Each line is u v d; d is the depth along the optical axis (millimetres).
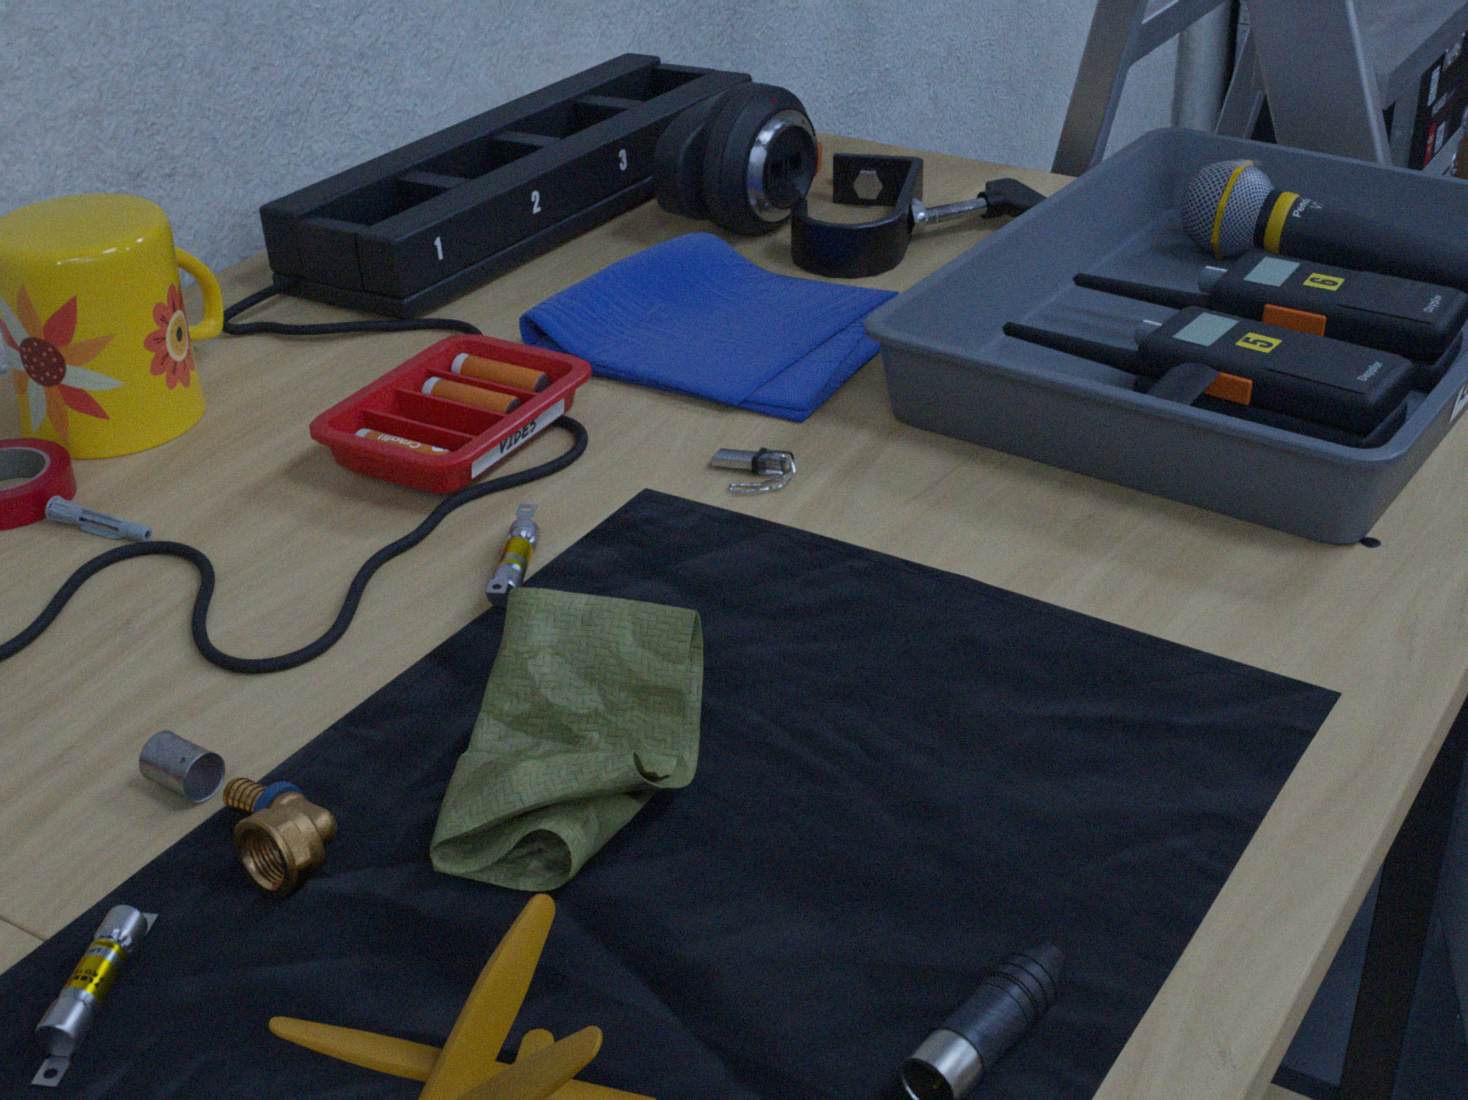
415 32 1186
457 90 1235
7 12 931
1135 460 828
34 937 608
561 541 813
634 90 1230
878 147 1235
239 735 699
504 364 910
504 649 674
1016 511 826
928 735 688
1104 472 842
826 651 735
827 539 808
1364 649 729
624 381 944
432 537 819
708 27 1466
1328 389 839
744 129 1055
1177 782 661
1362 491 773
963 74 1874
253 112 1088
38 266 841
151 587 789
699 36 1459
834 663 728
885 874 623
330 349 987
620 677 668
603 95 1205
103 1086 550
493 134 1128
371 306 1010
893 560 792
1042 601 762
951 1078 524
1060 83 2090
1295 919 601
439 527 826
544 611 671
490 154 1130
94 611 774
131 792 671
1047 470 857
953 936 597
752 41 1526
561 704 670
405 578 790
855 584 777
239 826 616
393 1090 547
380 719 704
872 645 738
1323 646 732
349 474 869
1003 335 974
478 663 734
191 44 1036
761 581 780
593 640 668
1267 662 724
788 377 932
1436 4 1213
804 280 1041
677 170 1059
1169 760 671
